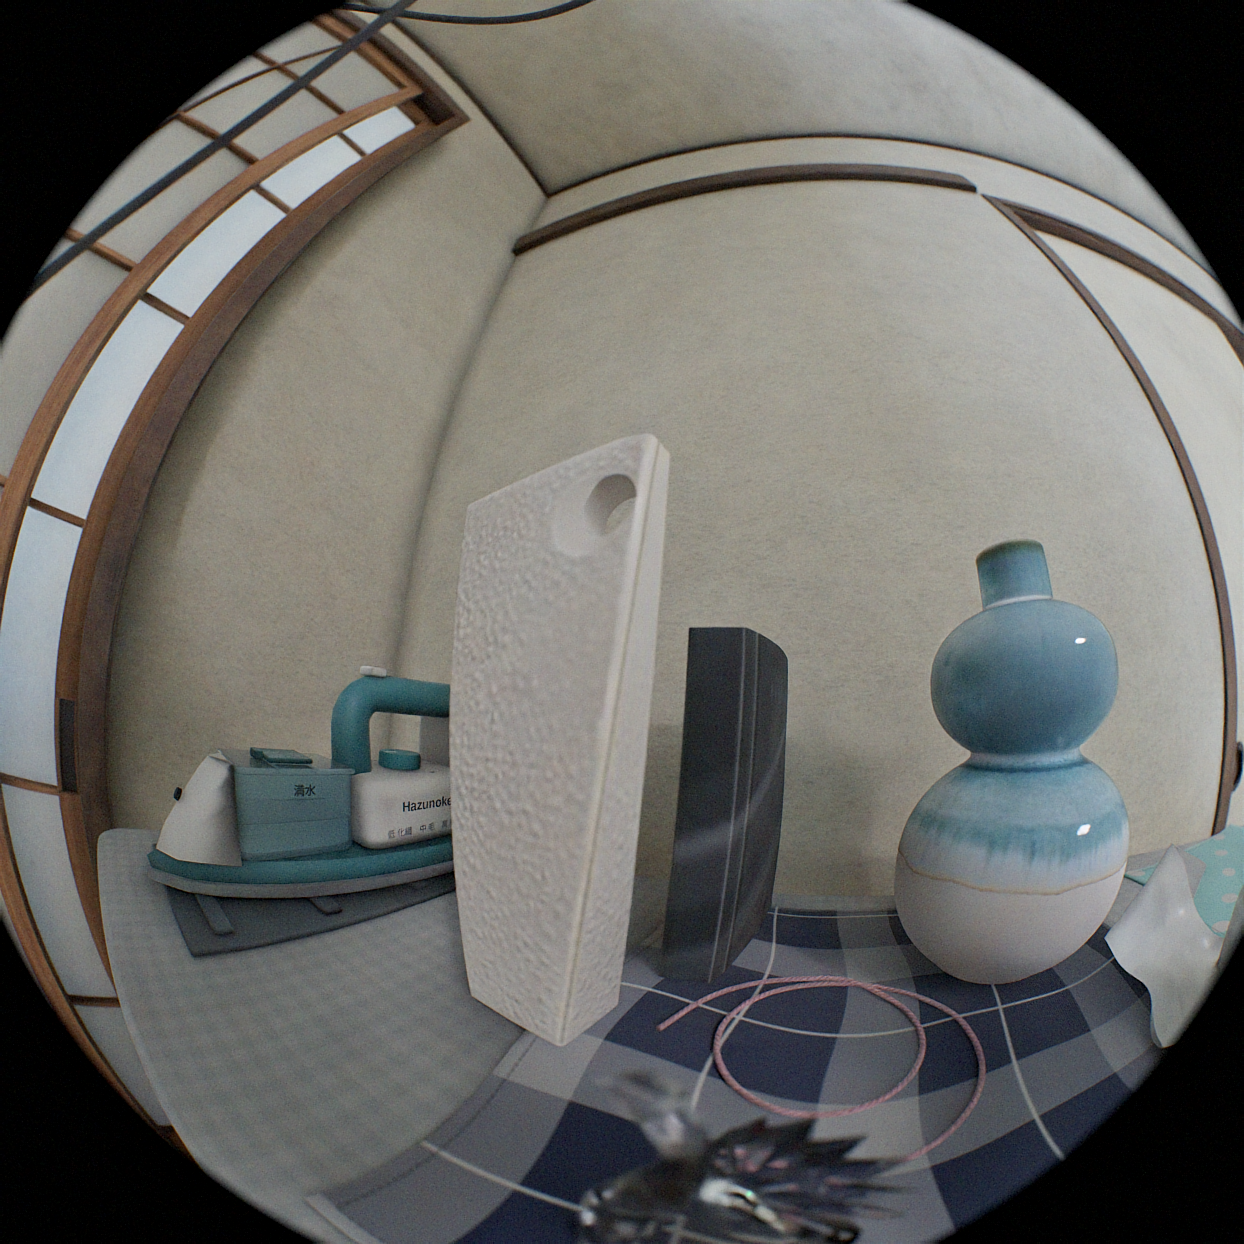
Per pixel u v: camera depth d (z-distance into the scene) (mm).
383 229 387
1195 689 131
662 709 373
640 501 143
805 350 386
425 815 253
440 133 314
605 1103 75
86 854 91
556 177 732
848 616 325
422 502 572
